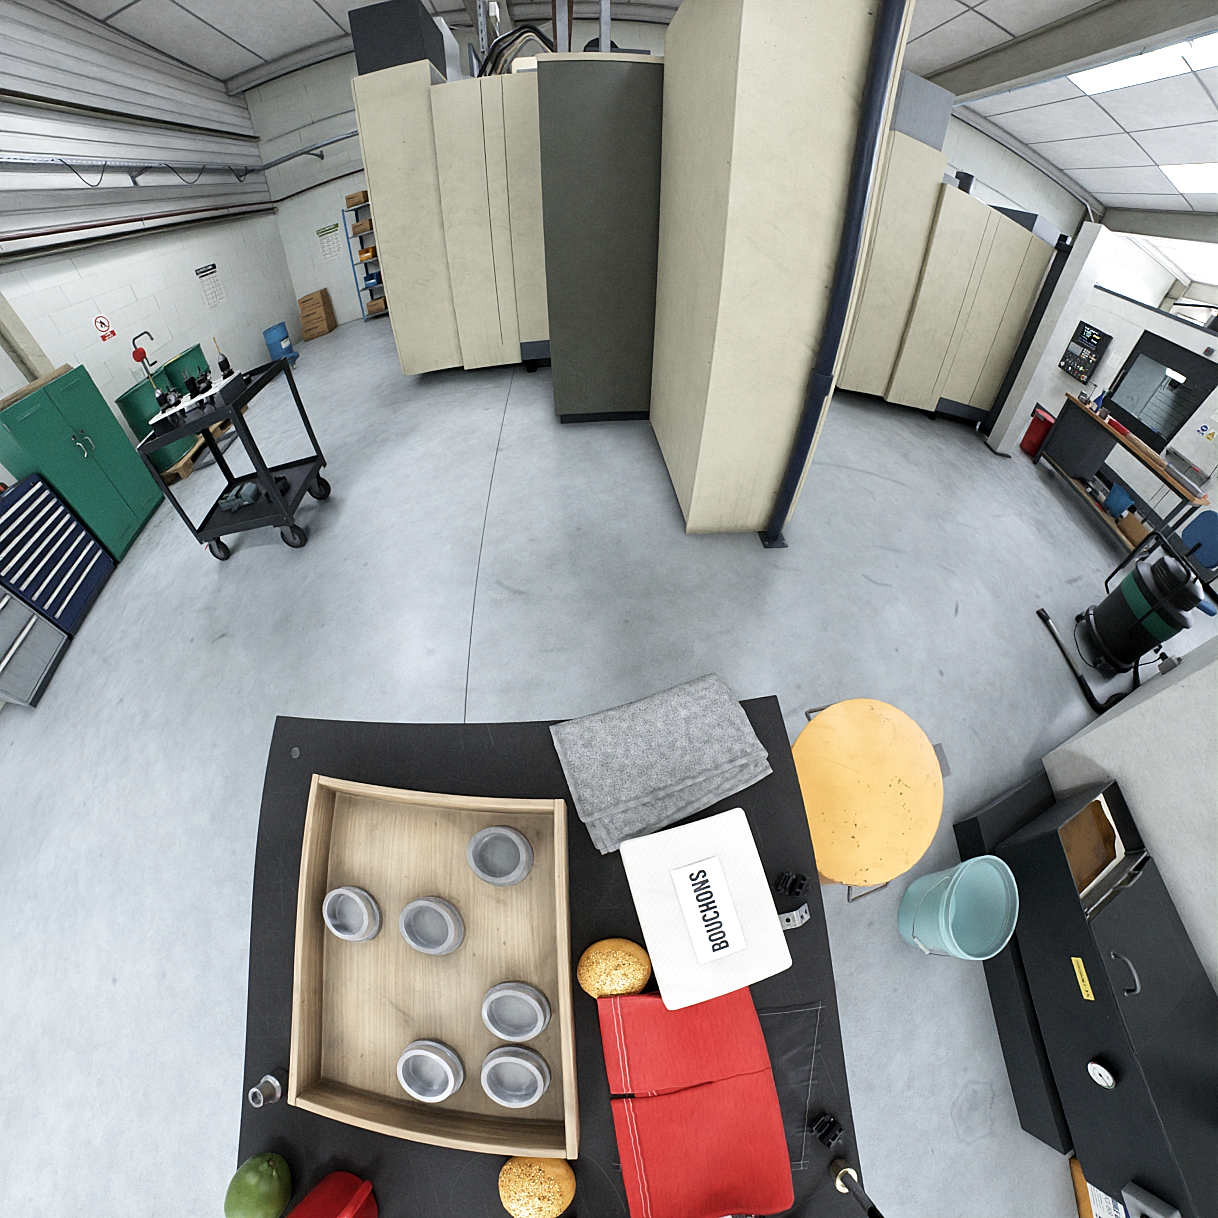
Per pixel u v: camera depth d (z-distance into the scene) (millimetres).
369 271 4710
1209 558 792
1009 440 2557
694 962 257
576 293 1799
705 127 744
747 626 1550
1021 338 2058
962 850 890
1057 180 2422
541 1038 245
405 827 393
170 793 960
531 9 1807
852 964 746
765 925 273
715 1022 250
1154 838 412
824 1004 250
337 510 2012
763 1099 179
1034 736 1113
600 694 1388
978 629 1496
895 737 666
